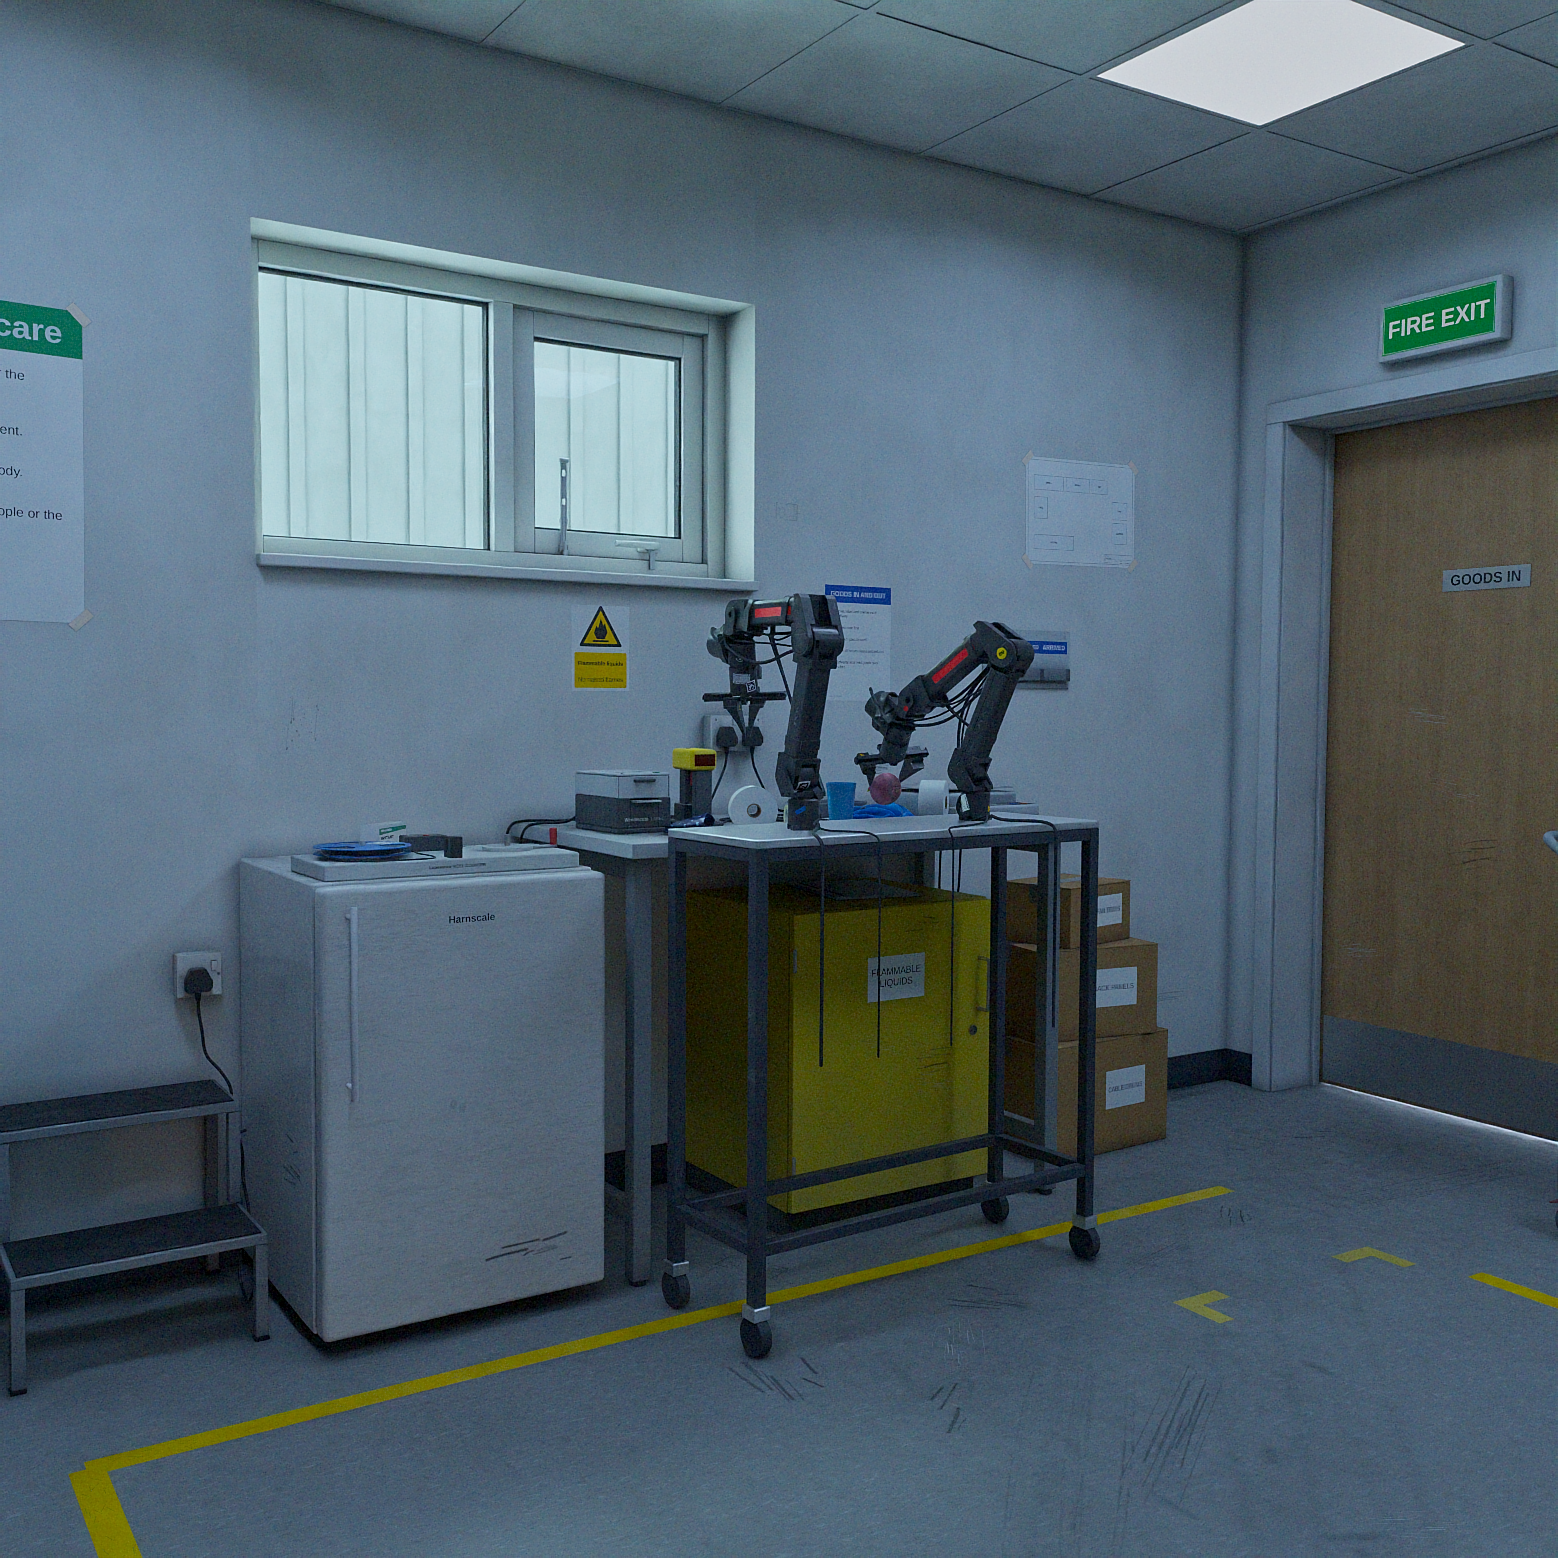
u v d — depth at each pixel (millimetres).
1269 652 4646
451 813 3423
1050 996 3671
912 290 4044
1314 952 4760
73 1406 2583
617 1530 2200
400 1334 2869
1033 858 4369
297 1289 2863
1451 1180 3843
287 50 3160
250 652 3173
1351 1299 3071
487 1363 2744
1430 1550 2171
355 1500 2281
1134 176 4187
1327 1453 2443
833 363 3920
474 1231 2869
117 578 3031
